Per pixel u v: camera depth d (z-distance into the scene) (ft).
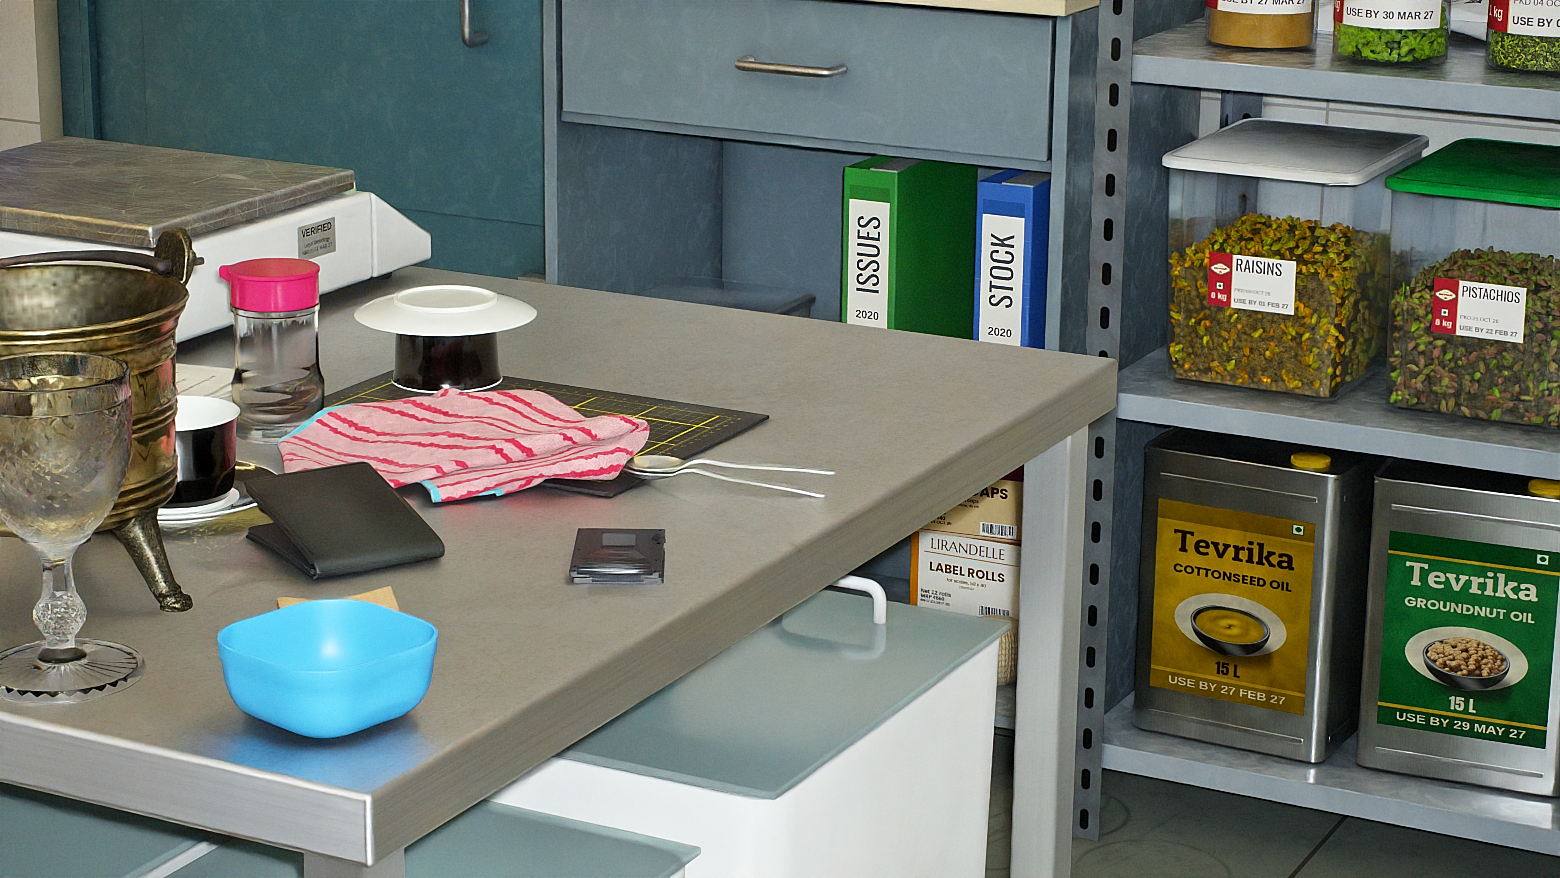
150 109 15.389
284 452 6.767
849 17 11.670
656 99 12.138
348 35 14.740
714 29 11.947
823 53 11.756
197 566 6.122
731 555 6.230
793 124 11.886
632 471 6.660
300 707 5.154
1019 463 7.307
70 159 8.376
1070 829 8.112
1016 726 7.994
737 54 11.926
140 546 5.839
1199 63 11.013
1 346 5.600
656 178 13.151
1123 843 11.911
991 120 11.502
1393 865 11.740
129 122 15.486
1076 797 11.922
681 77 12.063
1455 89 10.612
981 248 11.779
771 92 11.897
